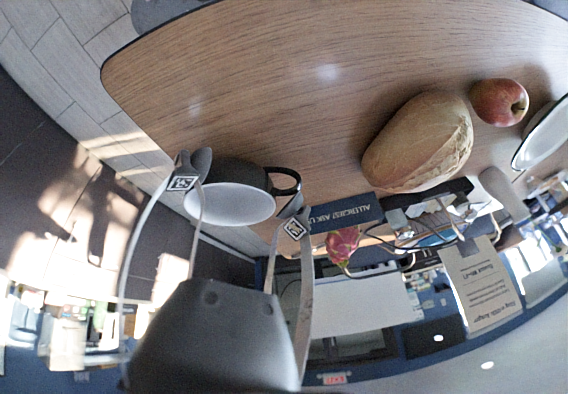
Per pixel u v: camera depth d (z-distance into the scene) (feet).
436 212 1.406
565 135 0.469
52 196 2.037
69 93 1.988
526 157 0.676
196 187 0.441
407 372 5.223
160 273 3.918
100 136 2.865
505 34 0.254
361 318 4.782
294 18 0.324
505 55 0.316
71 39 1.324
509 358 2.594
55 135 2.150
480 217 2.720
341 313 5.031
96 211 2.821
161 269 3.988
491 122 0.416
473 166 0.880
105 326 2.818
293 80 0.466
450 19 0.277
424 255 7.515
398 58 0.404
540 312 3.869
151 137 0.574
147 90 0.432
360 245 2.079
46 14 0.833
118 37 1.572
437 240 1.272
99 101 2.286
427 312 6.728
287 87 0.483
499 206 1.696
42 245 1.703
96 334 2.515
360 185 0.952
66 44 1.348
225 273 7.209
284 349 0.186
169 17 1.273
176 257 4.625
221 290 0.222
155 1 1.088
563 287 3.699
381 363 5.903
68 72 1.704
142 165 3.708
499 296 0.508
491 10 0.208
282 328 0.217
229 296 0.219
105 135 2.873
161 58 0.365
